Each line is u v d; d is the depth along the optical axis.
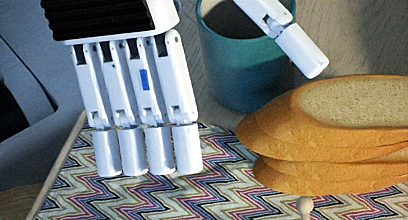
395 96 0.910
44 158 1.529
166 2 0.681
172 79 0.693
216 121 1.018
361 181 0.940
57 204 0.974
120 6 0.677
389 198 0.948
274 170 0.962
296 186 0.953
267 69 0.977
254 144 0.938
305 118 0.904
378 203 0.946
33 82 1.548
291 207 0.951
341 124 0.896
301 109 0.910
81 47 0.721
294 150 0.921
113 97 0.720
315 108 0.910
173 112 0.703
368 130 0.890
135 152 0.722
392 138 0.894
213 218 0.951
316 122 0.899
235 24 1.038
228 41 0.951
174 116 0.703
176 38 0.692
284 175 0.956
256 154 0.989
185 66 0.697
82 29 0.701
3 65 1.570
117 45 0.710
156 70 0.707
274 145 0.928
